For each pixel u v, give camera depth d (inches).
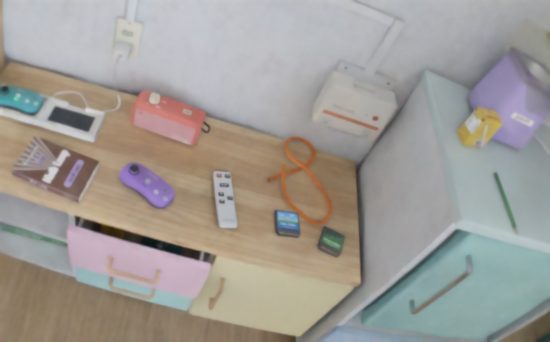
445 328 48.41
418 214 38.55
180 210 41.97
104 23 43.02
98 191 40.05
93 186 40.17
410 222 39.51
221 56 45.65
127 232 46.73
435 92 41.47
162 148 45.72
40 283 50.95
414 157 42.05
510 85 36.64
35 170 37.91
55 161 39.29
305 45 44.03
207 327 55.69
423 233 36.88
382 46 42.63
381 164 48.89
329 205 48.05
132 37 43.86
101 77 48.35
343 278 43.35
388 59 44.41
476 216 32.38
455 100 42.01
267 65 46.16
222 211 42.71
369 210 48.66
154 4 41.32
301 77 47.00
